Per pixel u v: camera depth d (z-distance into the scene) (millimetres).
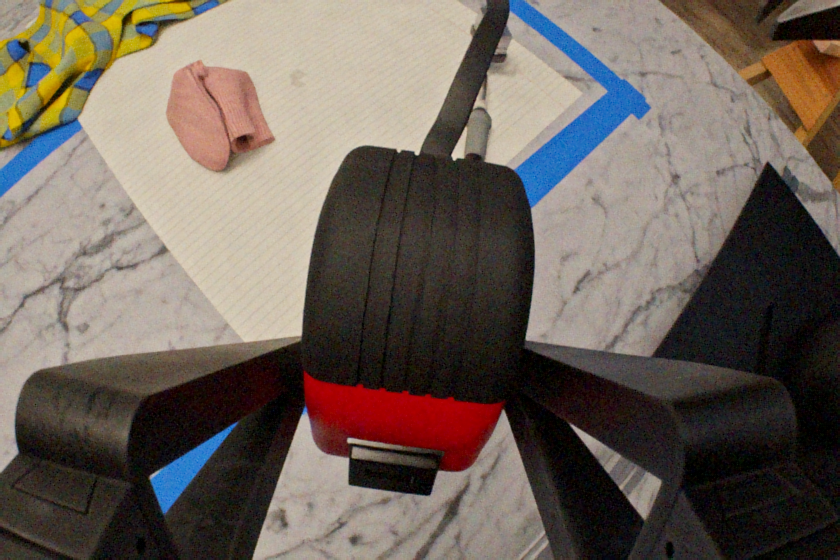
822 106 1027
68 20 392
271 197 398
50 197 365
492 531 325
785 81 1124
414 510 324
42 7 427
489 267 86
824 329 335
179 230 374
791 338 376
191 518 72
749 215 434
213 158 382
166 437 51
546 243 421
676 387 54
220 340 348
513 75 492
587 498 79
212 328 351
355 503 320
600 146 475
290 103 436
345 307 85
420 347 86
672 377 60
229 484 79
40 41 427
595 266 420
